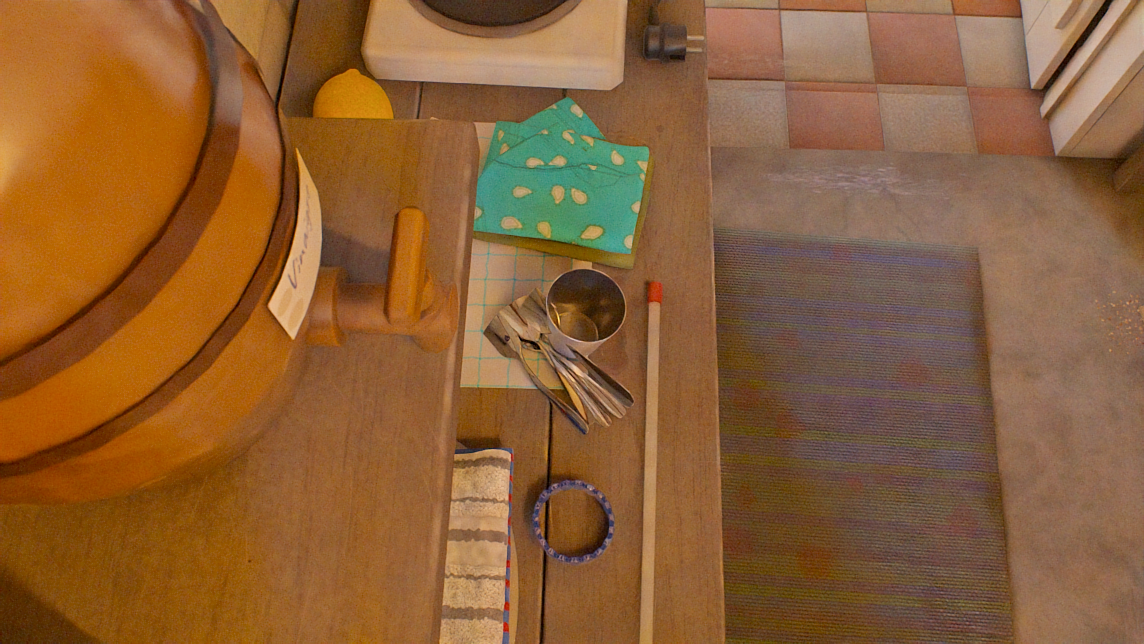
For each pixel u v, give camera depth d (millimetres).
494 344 833
